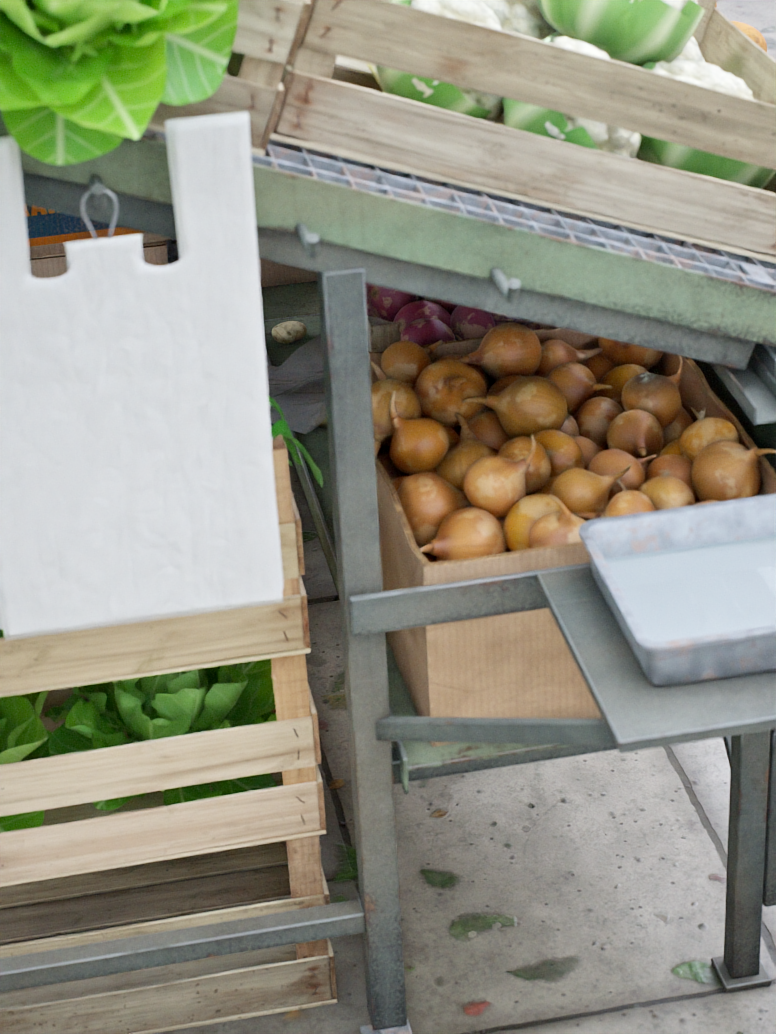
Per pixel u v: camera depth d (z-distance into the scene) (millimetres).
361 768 2102
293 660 2145
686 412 2347
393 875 2171
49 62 1658
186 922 2263
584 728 1856
